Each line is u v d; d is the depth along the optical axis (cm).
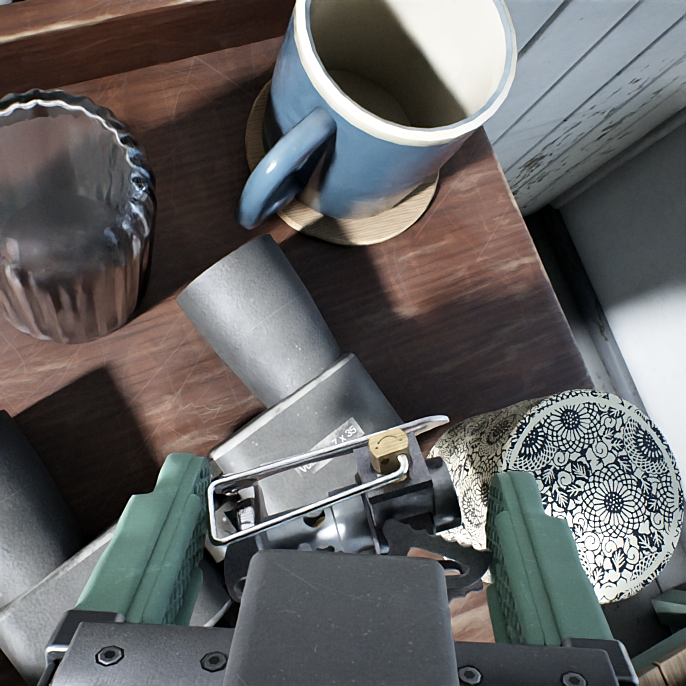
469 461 31.1
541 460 28.9
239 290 30.6
